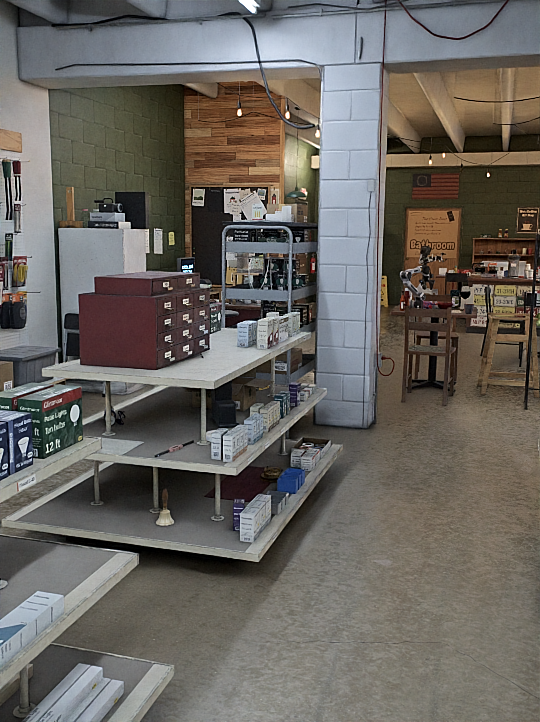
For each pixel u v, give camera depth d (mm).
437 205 15067
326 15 5360
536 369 6902
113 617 2914
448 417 6141
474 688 2499
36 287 6501
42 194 6508
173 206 9068
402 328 11844
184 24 5662
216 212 9259
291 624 2877
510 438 5539
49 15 5755
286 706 2387
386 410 6351
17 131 6137
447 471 4747
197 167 9260
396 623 2897
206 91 8737
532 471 4777
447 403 6647
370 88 5349
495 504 4183
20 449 1929
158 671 2299
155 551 3495
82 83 6218
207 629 2833
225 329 4760
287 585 3190
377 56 5303
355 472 4698
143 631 2815
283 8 5487
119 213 6731
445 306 7172
